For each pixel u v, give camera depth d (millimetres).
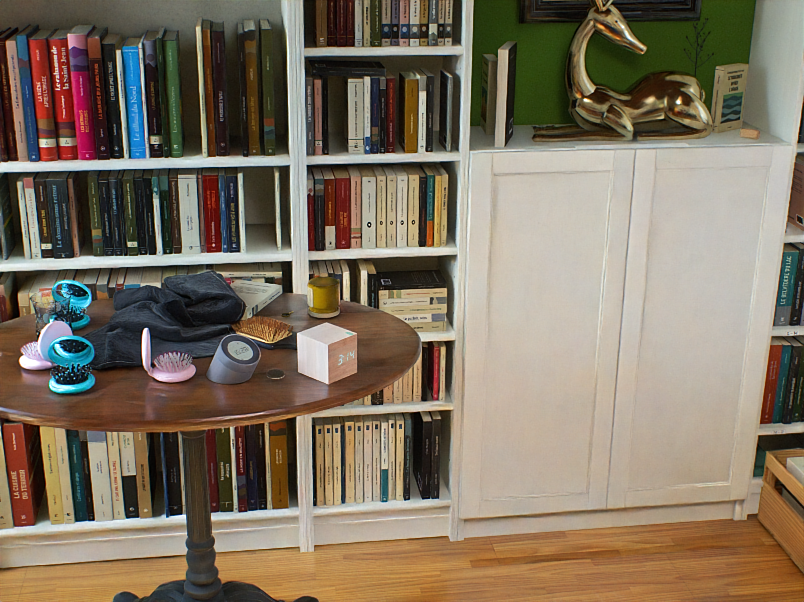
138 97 2546
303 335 2166
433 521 3033
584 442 2976
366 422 2907
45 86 2502
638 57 2938
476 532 3053
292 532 2982
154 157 2600
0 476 2798
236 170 2687
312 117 2609
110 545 2917
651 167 2728
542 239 2759
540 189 2714
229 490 2915
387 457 2945
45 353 2163
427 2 2564
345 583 2852
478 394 2873
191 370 2170
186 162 2586
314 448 2910
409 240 2755
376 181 2698
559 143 2749
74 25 2699
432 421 2939
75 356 2160
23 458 2797
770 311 2913
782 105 2813
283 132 2861
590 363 2897
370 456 2944
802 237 2883
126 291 2500
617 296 2834
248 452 2884
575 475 3007
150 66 2528
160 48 2512
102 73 2510
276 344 2308
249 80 2569
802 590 2842
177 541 2941
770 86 2871
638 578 2884
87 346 2144
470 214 2702
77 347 2143
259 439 2876
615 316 2853
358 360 2262
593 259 2797
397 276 2850
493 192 2699
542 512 3024
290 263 2837
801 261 2933
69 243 2640
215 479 2901
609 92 2766
